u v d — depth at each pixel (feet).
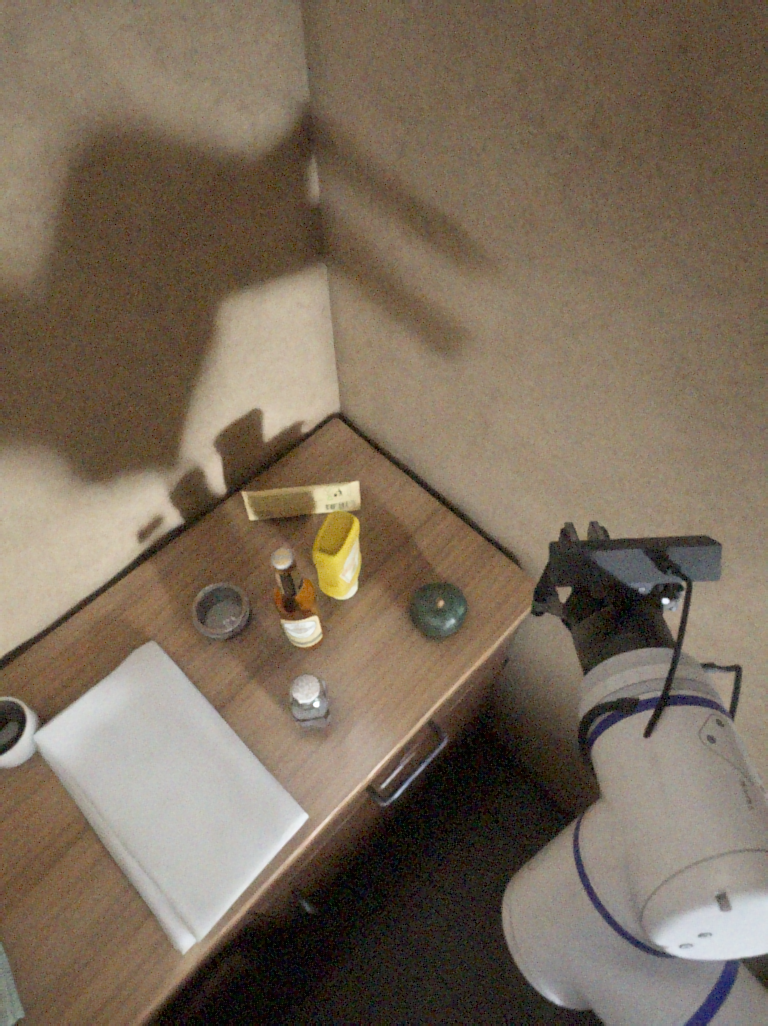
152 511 3.065
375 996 4.677
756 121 1.396
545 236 1.949
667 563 1.719
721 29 1.345
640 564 1.743
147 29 1.830
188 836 2.579
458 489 3.259
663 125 1.529
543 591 1.973
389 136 2.157
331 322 3.152
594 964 1.585
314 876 3.606
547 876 1.683
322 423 3.633
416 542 3.223
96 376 2.389
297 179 2.493
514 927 1.761
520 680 4.207
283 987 4.707
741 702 2.664
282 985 4.712
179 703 2.780
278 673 2.909
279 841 2.538
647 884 1.379
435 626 2.874
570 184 1.788
